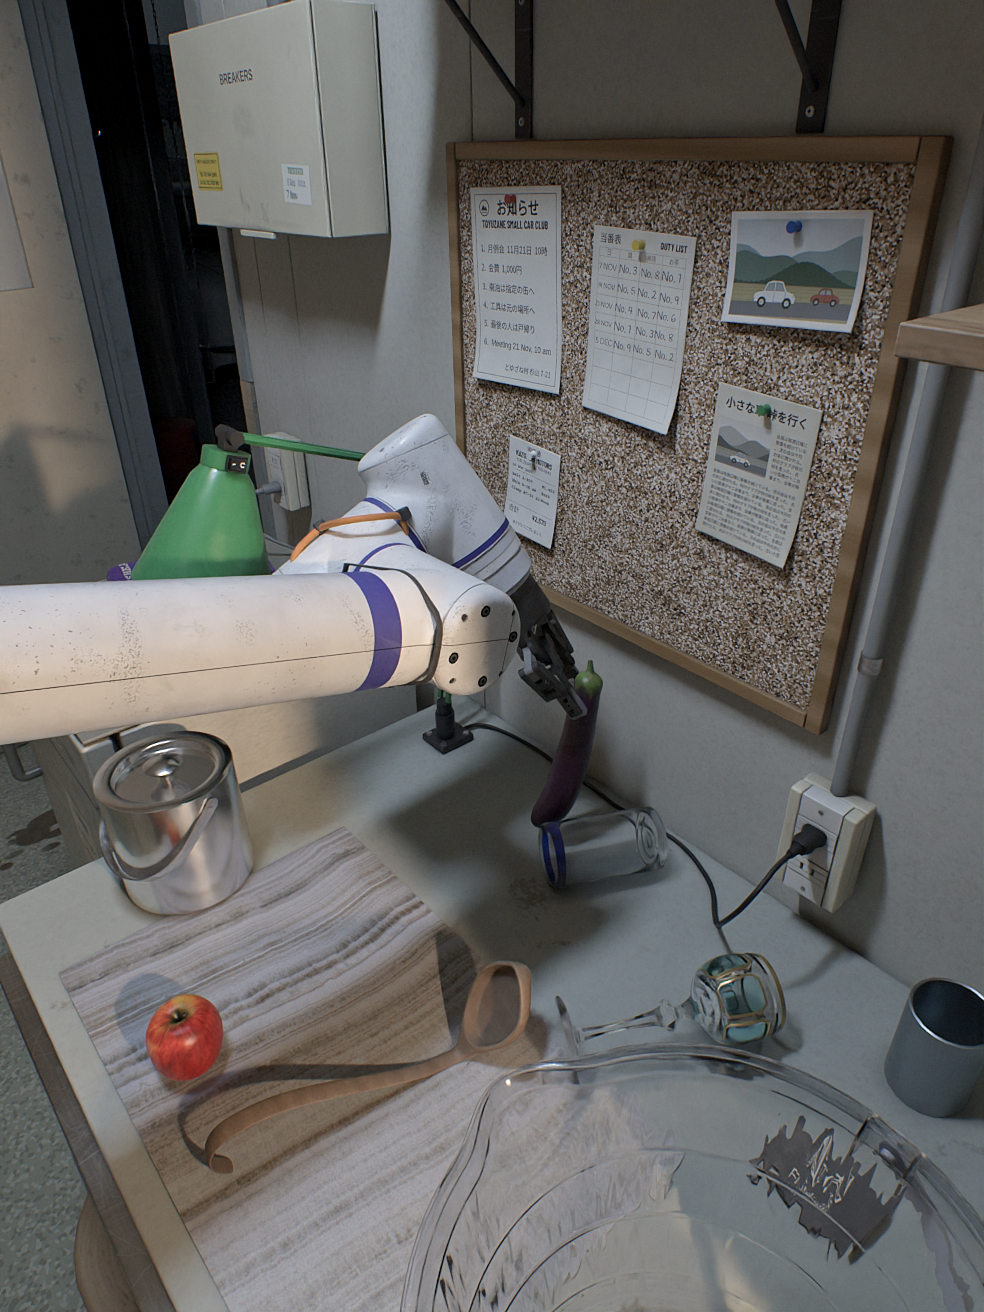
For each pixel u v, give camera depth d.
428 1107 0.778
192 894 0.965
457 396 1.111
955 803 0.781
